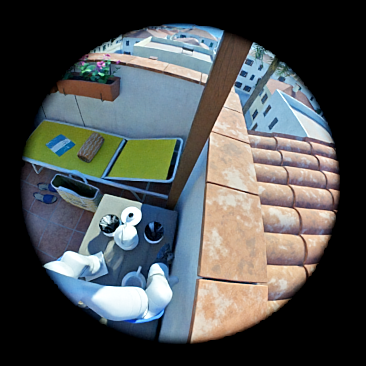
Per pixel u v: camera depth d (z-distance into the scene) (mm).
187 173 700
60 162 1222
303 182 1066
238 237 421
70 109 1377
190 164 641
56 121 1459
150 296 327
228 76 331
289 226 881
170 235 897
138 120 1406
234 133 711
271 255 788
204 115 436
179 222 1004
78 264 449
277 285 683
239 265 377
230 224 438
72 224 1257
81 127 1487
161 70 973
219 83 350
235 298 329
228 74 327
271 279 706
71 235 1206
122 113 1360
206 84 368
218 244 397
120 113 1363
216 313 303
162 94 1149
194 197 733
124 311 232
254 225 455
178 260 715
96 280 681
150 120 1386
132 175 1201
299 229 869
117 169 1270
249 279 361
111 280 698
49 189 1324
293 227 877
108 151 1405
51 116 1475
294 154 1223
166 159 1259
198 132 493
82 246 751
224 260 377
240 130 741
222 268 364
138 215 849
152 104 1239
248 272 371
